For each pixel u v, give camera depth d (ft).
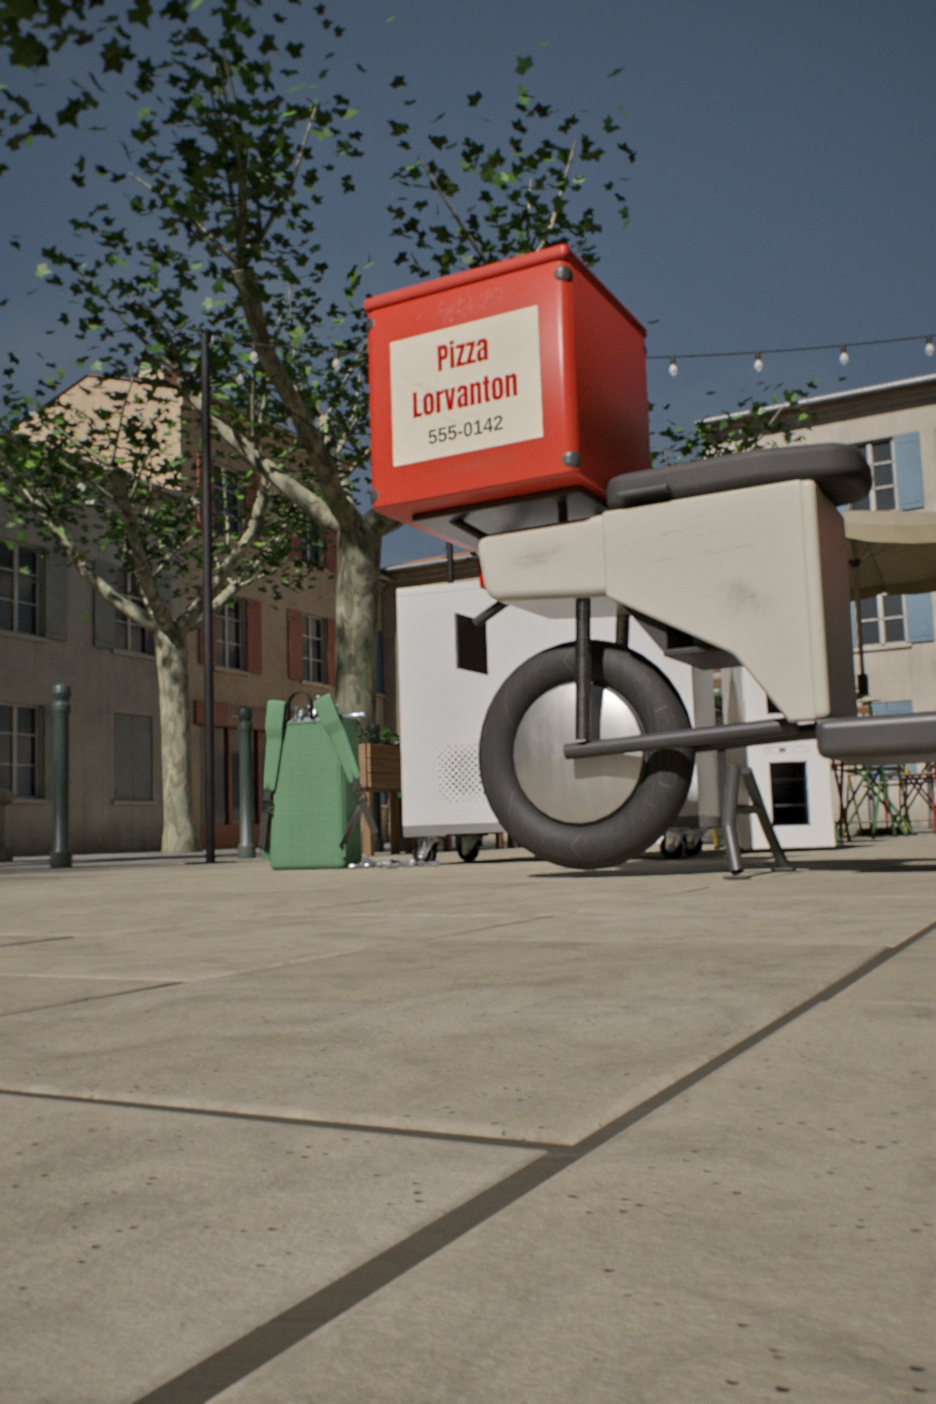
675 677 12.333
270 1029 1.902
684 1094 1.335
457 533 8.587
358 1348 0.698
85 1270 0.855
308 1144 1.191
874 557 32.043
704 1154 1.088
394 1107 1.318
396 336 8.092
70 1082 1.526
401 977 2.551
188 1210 0.988
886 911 4.076
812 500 6.979
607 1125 1.239
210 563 20.047
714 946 3.013
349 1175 1.077
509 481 7.604
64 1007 2.258
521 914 4.500
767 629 7.023
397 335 8.089
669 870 8.930
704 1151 1.098
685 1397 0.626
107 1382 0.676
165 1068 1.599
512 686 8.154
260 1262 0.861
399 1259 0.864
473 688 12.991
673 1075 1.457
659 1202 0.953
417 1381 0.654
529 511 8.068
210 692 19.799
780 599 7.001
